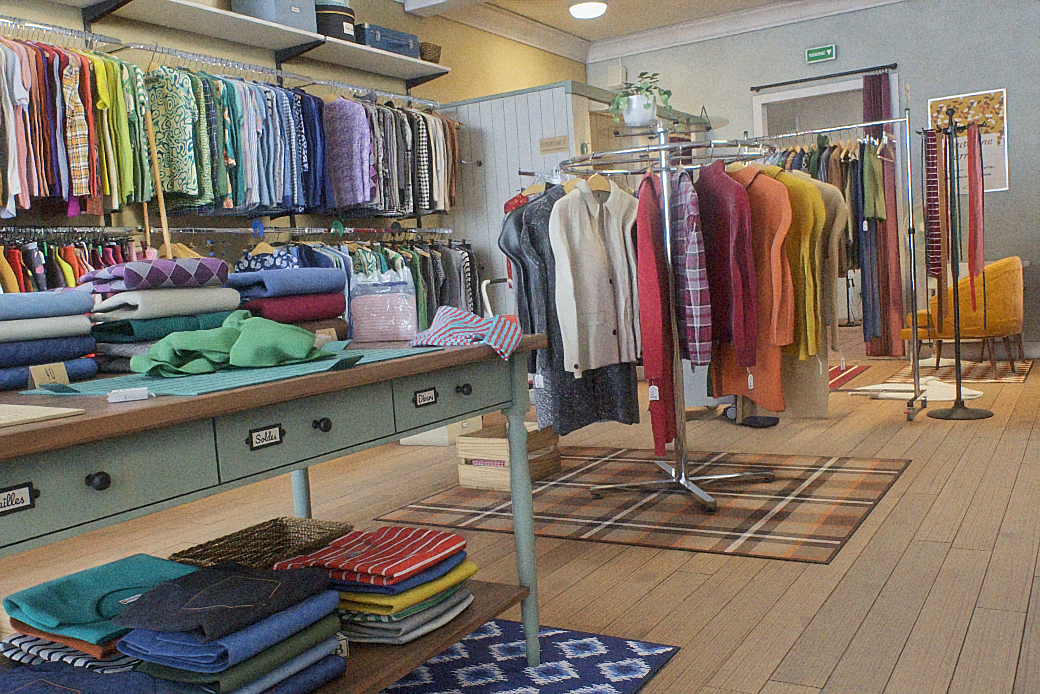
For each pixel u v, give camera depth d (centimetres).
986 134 701.2
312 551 214.7
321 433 156.7
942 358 697.2
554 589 267.9
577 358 323.9
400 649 180.5
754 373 328.3
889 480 363.4
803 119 1234.6
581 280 330.4
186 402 127.8
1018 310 603.8
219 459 138.5
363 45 556.4
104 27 443.7
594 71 859.7
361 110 521.0
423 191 571.1
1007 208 700.5
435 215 663.9
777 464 404.9
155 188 438.8
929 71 717.4
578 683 205.0
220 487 138.8
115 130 392.0
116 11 440.9
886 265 739.2
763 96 782.4
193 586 162.9
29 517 113.8
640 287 308.7
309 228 514.6
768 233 314.7
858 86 743.4
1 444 106.1
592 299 331.5
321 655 166.4
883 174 734.1
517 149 630.3
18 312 161.8
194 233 486.1
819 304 325.4
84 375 172.4
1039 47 678.8
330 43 526.6
